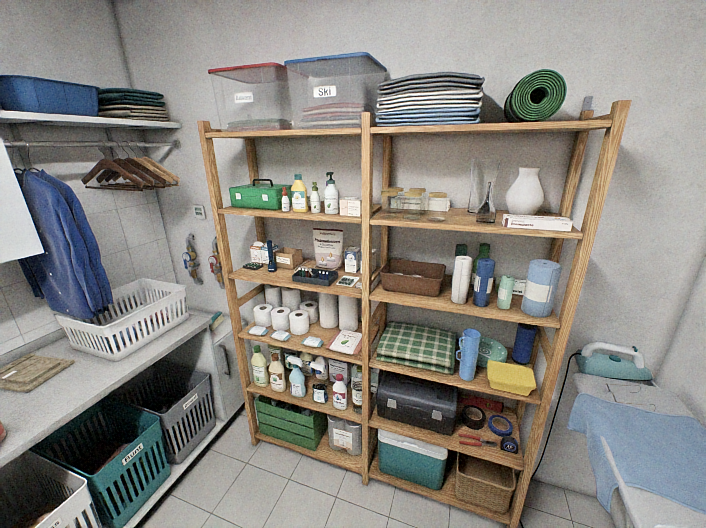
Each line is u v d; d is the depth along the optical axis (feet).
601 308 4.600
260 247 5.738
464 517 5.397
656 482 3.016
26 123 4.457
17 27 4.551
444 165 4.679
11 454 3.425
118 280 6.297
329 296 5.638
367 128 3.741
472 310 4.074
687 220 3.931
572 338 4.881
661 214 3.999
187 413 6.405
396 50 4.394
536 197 3.861
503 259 4.839
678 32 3.425
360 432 5.969
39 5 4.748
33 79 4.022
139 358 4.897
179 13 5.299
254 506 5.605
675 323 4.345
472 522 5.325
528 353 4.751
